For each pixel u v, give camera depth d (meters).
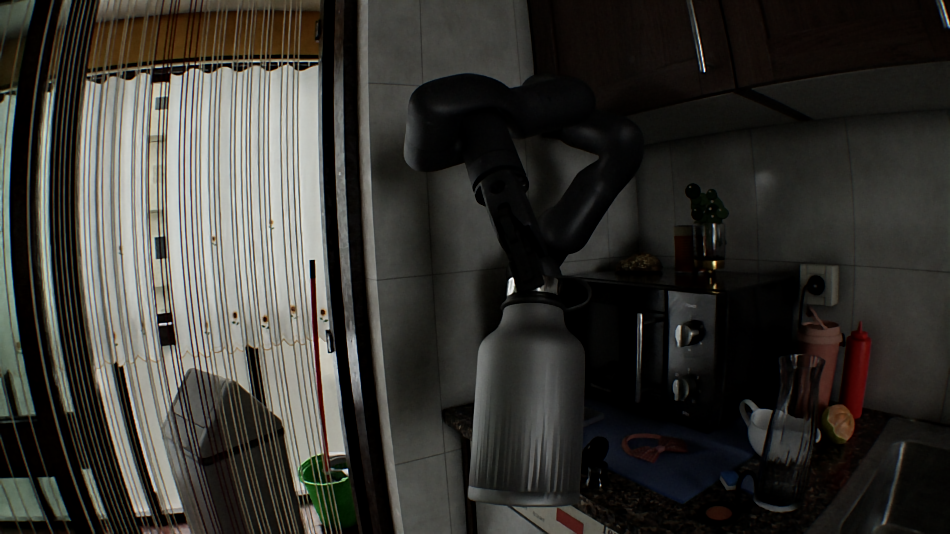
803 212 0.852
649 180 1.243
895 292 0.669
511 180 0.604
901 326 0.658
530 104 0.702
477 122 0.667
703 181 1.086
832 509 0.457
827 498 0.490
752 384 0.798
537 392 0.491
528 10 1.090
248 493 1.490
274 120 1.971
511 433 0.482
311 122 2.017
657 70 0.782
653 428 0.840
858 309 0.750
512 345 0.514
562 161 1.161
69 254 0.763
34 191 0.683
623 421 0.892
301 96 2.033
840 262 0.783
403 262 0.988
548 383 0.495
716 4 0.636
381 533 1.094
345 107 0.988
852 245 0.753
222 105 1.801
